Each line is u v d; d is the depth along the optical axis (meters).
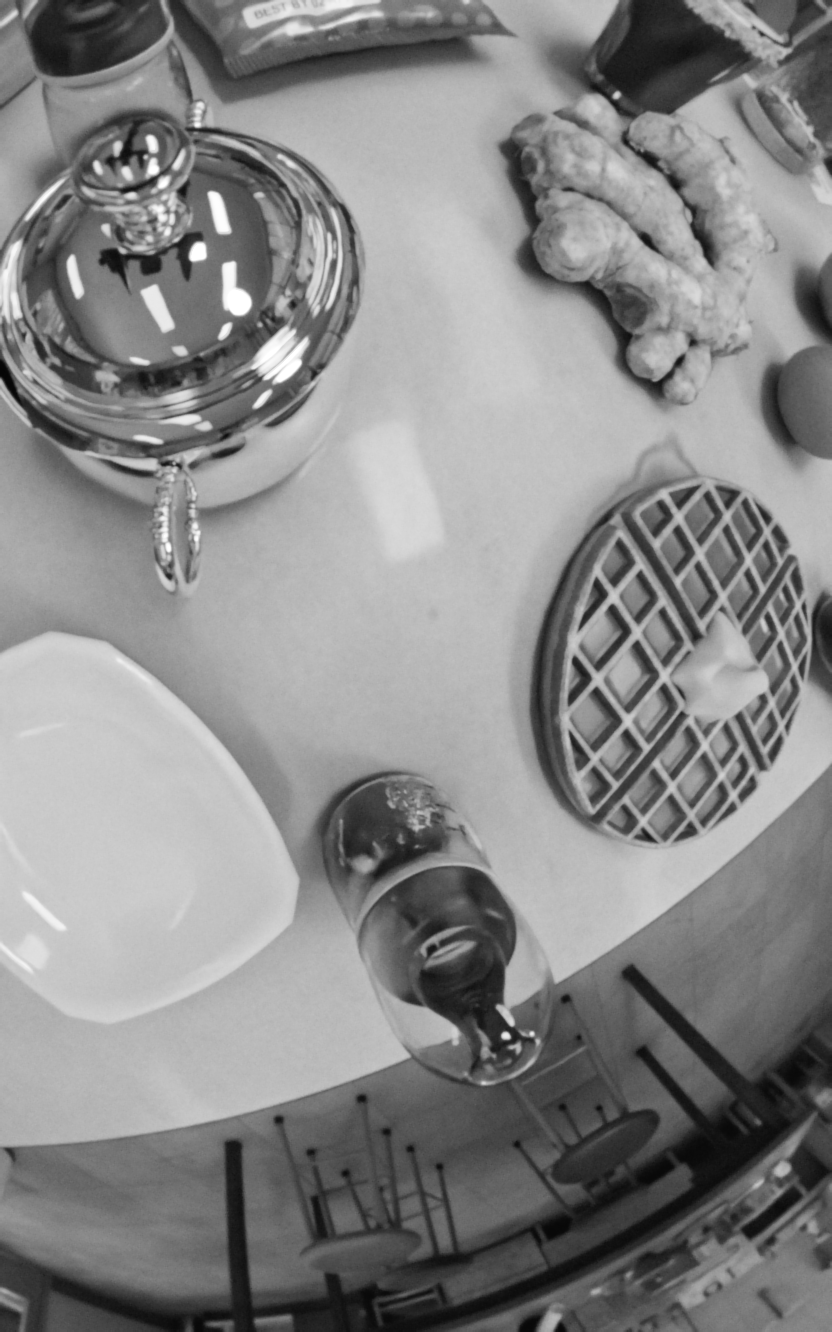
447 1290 1.285
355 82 0.143
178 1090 0.179
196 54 0.122
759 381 0.212
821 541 0.237
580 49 0.163
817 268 0.222
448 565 0.180
